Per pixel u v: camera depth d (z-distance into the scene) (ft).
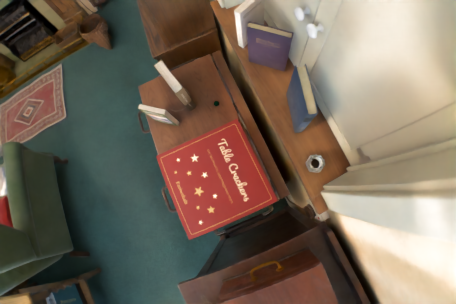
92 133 5.663
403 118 1.130
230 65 4.845
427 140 0.982
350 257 1.960
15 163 3.545
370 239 1.335
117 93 6.034
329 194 1.715
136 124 5.690
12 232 2.697
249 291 1.486
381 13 0.987
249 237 3.357
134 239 4.692
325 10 1.421
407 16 0.844
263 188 2.582
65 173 5.295
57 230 3.894
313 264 1.541
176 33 3.420
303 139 2.147
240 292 1.513
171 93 3.272
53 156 4.941
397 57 1.010
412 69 0.943
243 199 2.550
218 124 3.078
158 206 4.962
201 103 3.194
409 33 0.875
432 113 0.908
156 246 4.632
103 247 4.614
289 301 1.406
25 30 6.080
